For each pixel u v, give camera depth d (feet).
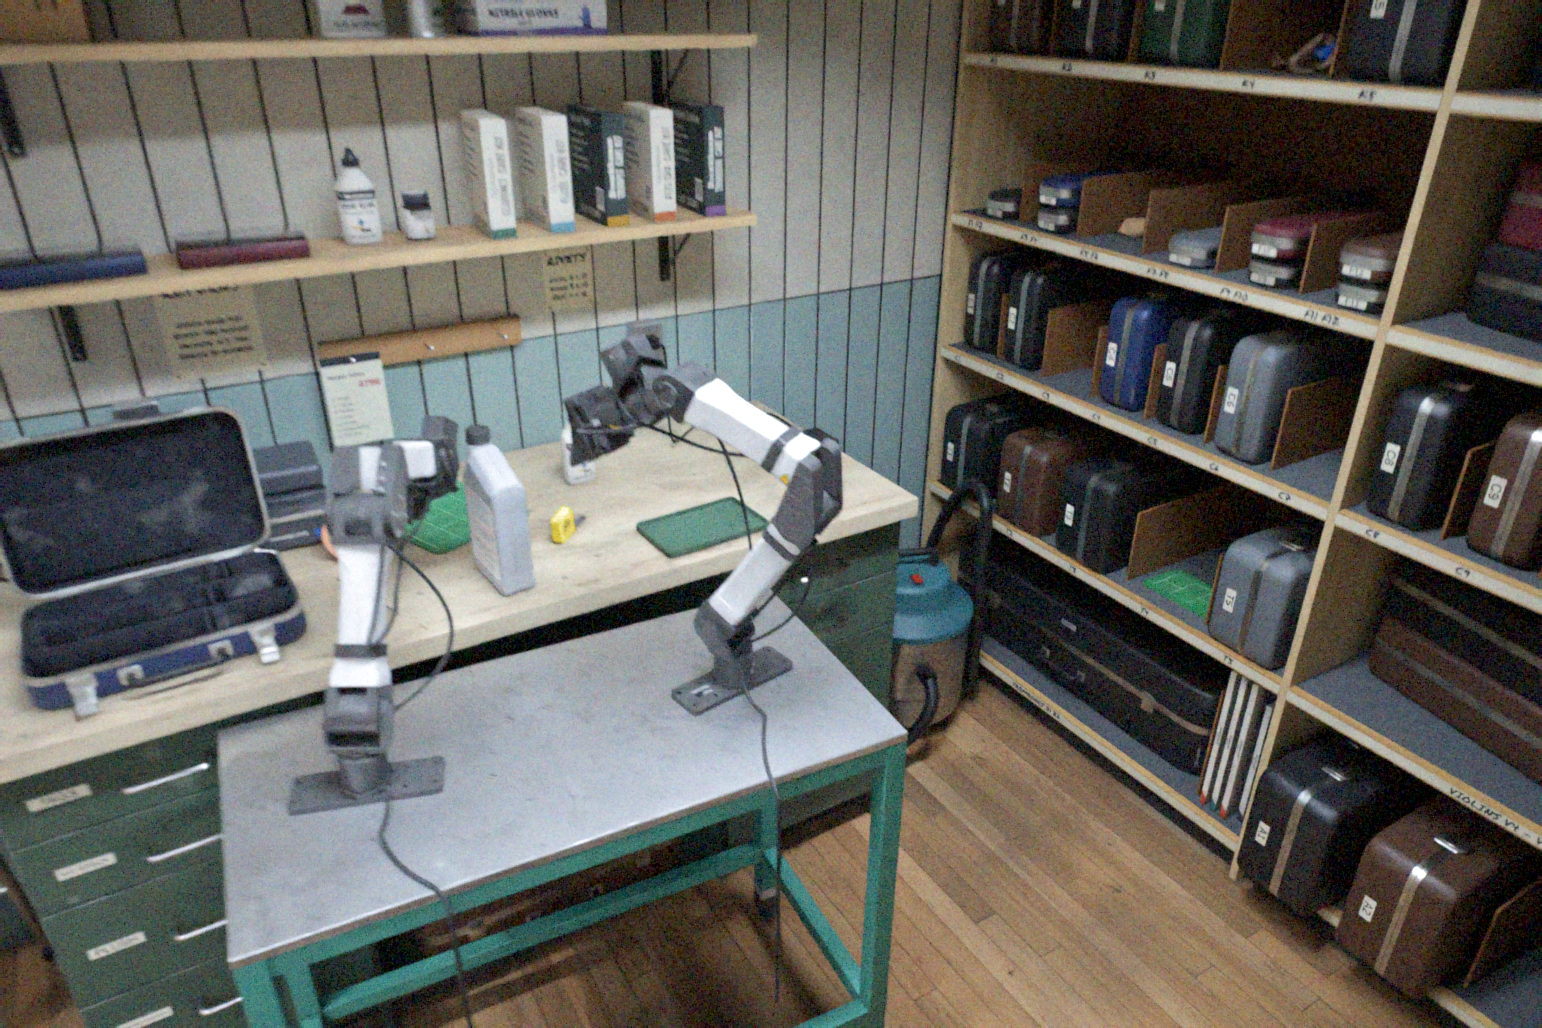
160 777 4.959
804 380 8.808
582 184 6.890
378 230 6.208
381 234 6.240
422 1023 6.594
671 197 6.835
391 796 4.616
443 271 6.886
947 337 9.172
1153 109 8.863
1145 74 6.785
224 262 5.691
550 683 5.416
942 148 8.628
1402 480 6.032
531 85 6.728
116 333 6.045
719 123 6.813
